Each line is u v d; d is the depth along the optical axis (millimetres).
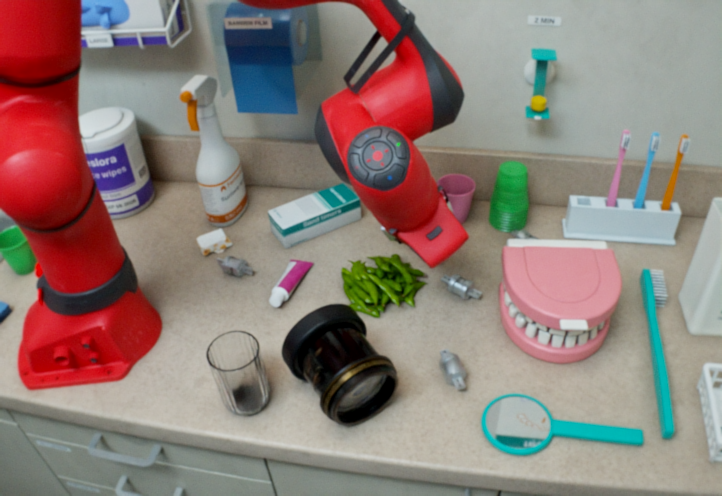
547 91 989
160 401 818
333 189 1103
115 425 813
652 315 863
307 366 761
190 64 1078
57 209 635
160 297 976
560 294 801
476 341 873
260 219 1121
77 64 673
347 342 754
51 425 920
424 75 702
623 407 770
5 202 609
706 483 676
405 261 1012
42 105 673
